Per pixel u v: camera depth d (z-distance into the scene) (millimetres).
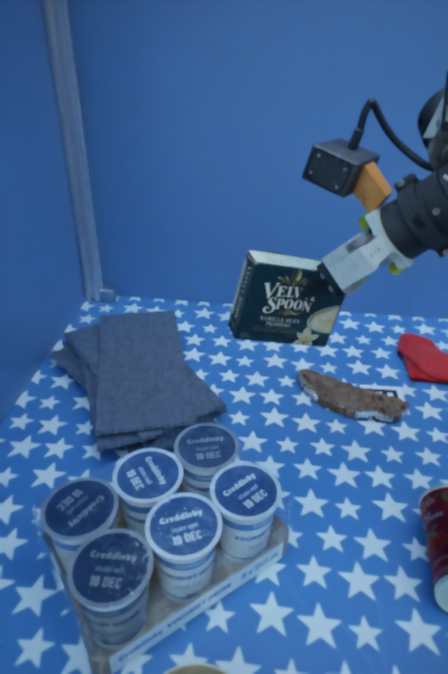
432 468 692
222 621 512
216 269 1019
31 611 516
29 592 532
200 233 981
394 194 909
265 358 897
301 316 528
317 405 794
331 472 679
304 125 860
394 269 465
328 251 977
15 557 564
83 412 764
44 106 805
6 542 579
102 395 706
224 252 998
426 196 421
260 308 513
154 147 901
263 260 494
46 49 801
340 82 821
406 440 735
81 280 1018
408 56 795
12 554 567
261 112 855
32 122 769
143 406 689
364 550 583
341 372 869
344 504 636
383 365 891
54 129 847
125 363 771
